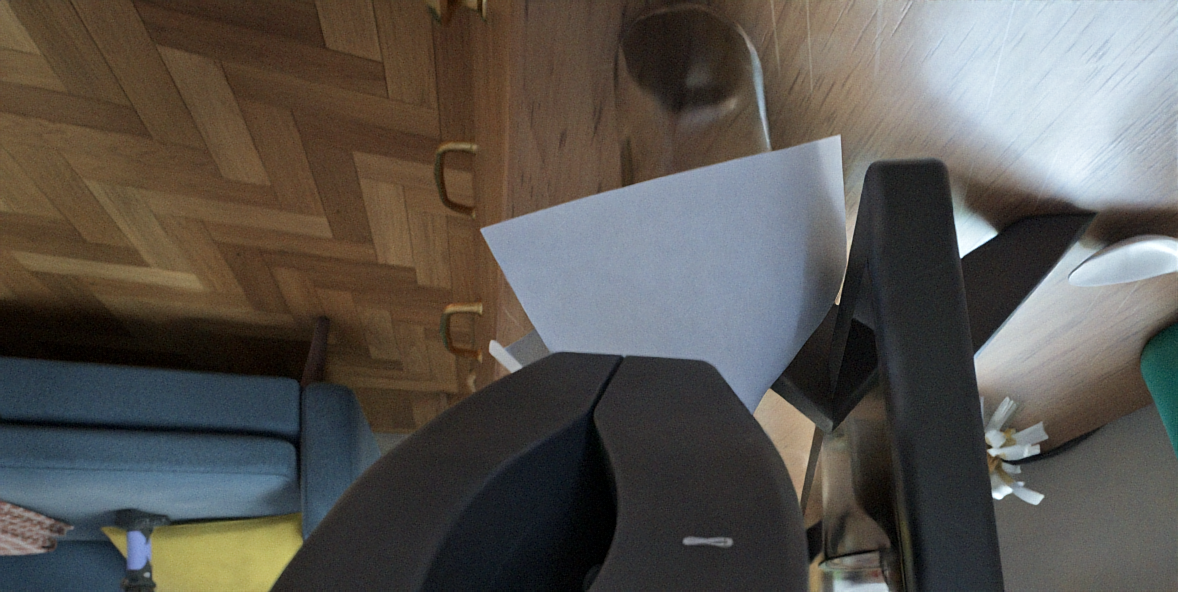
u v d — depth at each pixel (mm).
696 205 159
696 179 158
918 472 154
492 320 524
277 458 1594
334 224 1403
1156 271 308
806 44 189
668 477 99
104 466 1466
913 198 161
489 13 385
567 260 147
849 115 215
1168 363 383
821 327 262
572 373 122
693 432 109
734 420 113
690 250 159
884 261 159
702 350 161
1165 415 398
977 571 152
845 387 221
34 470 1432
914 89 207
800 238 182
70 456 1444
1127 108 223
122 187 1262
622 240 152
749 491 98
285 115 1141
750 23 181
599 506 126
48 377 1463
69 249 1408
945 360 157
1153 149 243
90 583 1946
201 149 1194
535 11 173
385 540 87
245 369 1942
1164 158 248
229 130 1160
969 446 155
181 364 1883
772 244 172
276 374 1986
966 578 151
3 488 1462
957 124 223
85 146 1169
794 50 190
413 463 98
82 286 1526
